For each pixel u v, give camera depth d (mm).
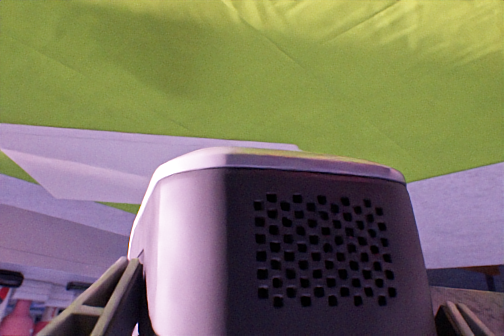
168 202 83
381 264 83
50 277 1124
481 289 4692
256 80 364
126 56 348
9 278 1046
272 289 74
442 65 332
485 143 436
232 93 384
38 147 517
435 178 521
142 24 313
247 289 73
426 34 304
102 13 307
